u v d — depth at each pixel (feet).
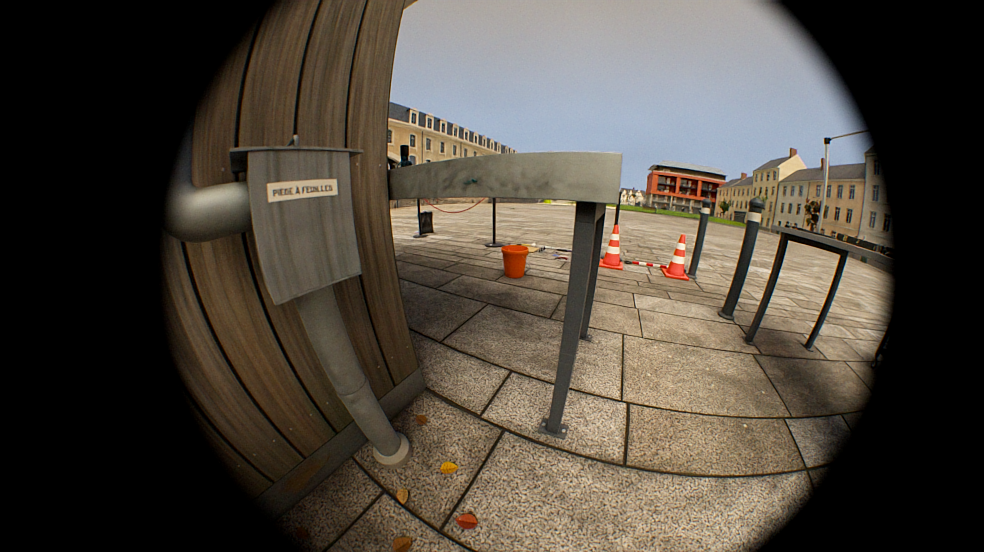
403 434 1.755
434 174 1.533
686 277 6.916
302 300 0.888
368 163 1.484
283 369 0.973
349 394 1.154
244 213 0.529
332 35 0.764
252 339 0.780
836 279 2.029
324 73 0.876
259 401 0.746
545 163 1.203
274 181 0.576
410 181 1.651
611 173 1.081
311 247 0.808
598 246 3.244
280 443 0.803
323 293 0.987
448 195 1.535
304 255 0.778
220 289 0.588
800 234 1.985
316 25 0.615
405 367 2.193
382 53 1.202
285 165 0.604
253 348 0.779
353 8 0.758
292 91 0.736
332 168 0.828
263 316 0.867
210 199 0.359
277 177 0.585
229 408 0.514
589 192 1.158
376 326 1.811
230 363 0.610
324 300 0.994
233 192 0.462
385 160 1.628
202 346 0.435
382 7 0.950
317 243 0.836
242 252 0.720
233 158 0.414
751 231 3.563
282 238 0.663
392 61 1.322
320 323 0.974
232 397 0.560
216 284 0.563
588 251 1.362
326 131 1.077
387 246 1.841
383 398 1.895
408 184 1.669
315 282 0.846
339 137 1.186
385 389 1.919
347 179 0.922
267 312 0.904
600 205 1.672
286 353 1.020
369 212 1.603
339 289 1.436
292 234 0.707
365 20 0.907
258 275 0.834
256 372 0.773
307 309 0.912
